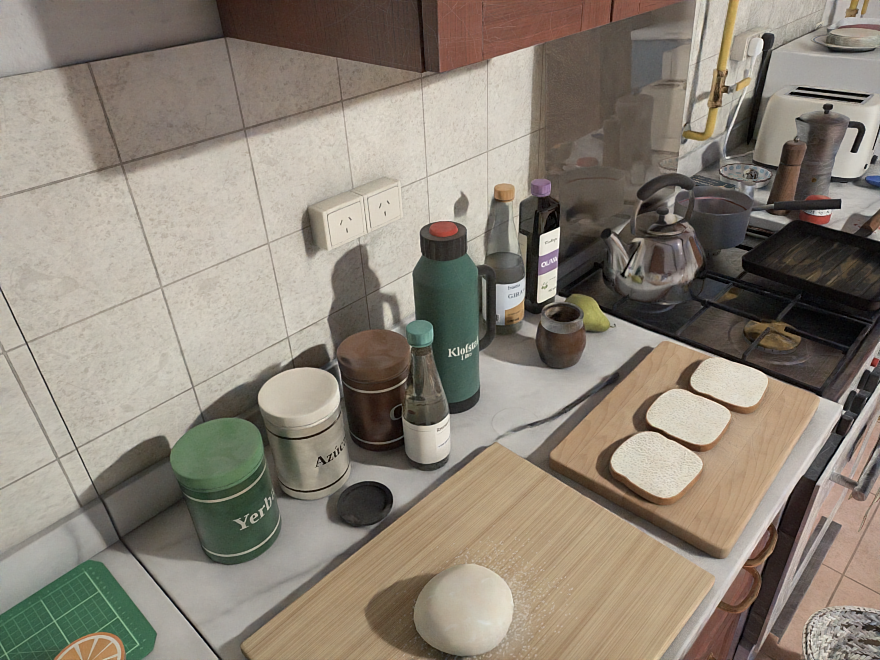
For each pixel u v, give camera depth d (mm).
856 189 1682
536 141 1238
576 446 930
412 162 1018
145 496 861
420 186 1050
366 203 932
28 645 738
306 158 872
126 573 812
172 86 714
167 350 822
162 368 826
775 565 1275
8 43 604
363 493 893
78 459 786
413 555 796
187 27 712
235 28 720
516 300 1166
